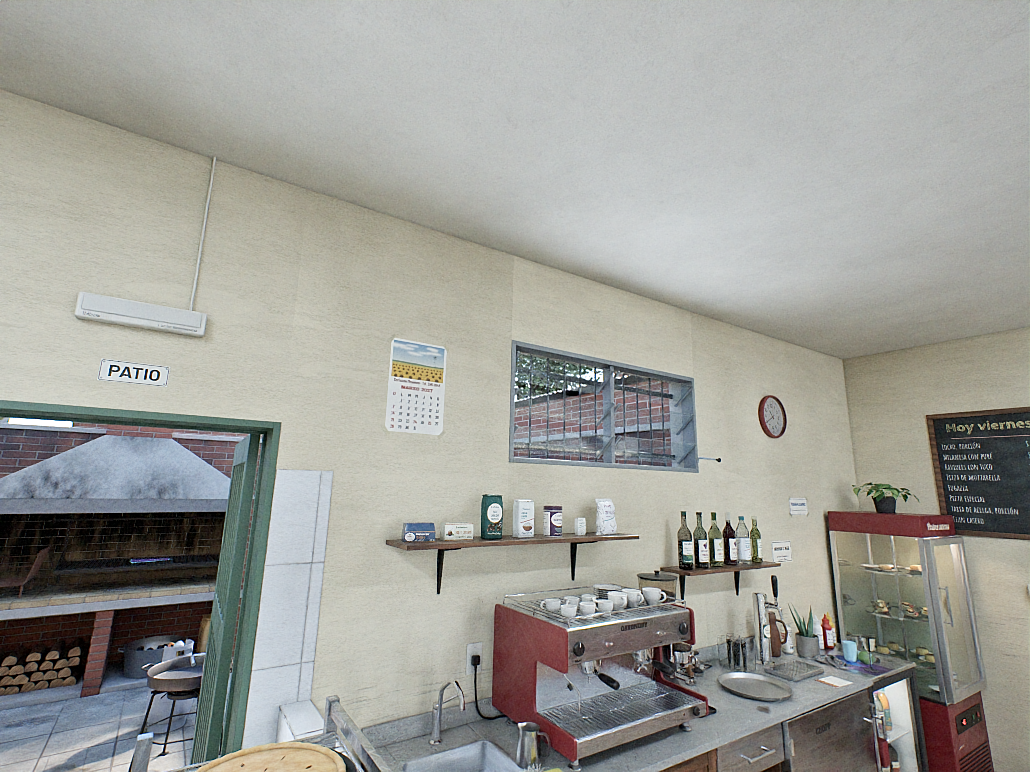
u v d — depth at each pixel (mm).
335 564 1908
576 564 2528
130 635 5249
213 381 1783
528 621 1978
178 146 1836
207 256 1835
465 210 2205
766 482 3548
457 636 2127
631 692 2126
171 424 1803
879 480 4133
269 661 1739
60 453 5212
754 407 3614
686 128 1681
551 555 2453
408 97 1574
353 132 1736
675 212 2184
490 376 2423
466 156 1846
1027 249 2453
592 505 2645
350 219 2158
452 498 2213
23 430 5090
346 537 1945
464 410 2315
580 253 2581
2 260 1533
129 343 1669
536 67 1452
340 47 1403
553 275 2750
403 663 1989
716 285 2943
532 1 1258
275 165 1928
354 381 2057
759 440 3583
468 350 2378
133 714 4142
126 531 5351
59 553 5047
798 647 3183
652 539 2847
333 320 2049
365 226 2191
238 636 1817
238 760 943
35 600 4390
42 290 1572
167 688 3255
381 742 1878
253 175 1968
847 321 3503
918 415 3977
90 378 1601
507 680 2040
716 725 2112
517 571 2335
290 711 1690
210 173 1885
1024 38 1340
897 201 2074
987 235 2329
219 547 5776
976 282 2833
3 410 1520
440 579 2107
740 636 3130
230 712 1771
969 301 3106
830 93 1526
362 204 2179
